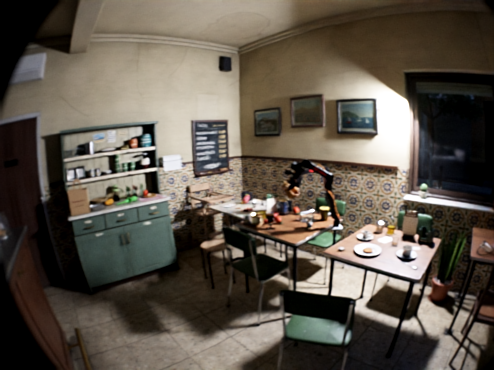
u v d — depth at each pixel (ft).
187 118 10.792
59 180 6.985
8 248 2.433
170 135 10.322
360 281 8.391
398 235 6.163
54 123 6.526
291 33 9.631
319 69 9.215
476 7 4.254
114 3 5.170
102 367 3.900
